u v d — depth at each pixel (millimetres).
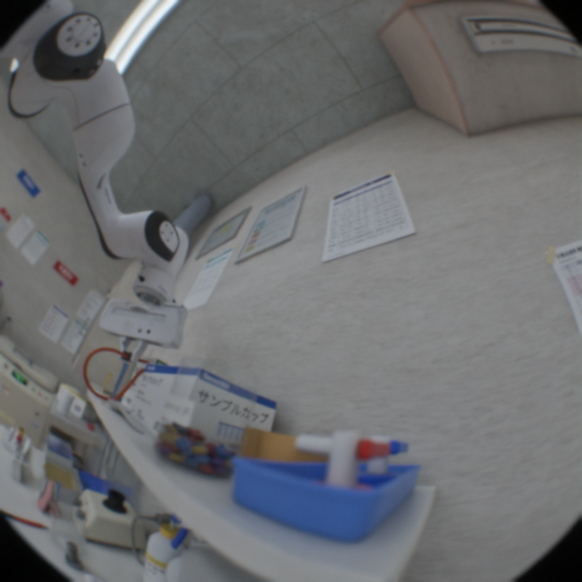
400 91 812
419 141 600
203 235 1443
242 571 138
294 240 645
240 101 1004
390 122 866
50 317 1215
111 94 184
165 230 405
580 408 71
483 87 324
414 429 206
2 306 788
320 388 318
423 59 398
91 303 1597
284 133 1133
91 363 657
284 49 748
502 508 73
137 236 368
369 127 972
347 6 500
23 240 1038
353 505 58
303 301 463
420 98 691
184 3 472
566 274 158
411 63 508
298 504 68
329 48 715
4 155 675
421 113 751
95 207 324
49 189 1275
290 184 1017
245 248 812
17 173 895
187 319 757
